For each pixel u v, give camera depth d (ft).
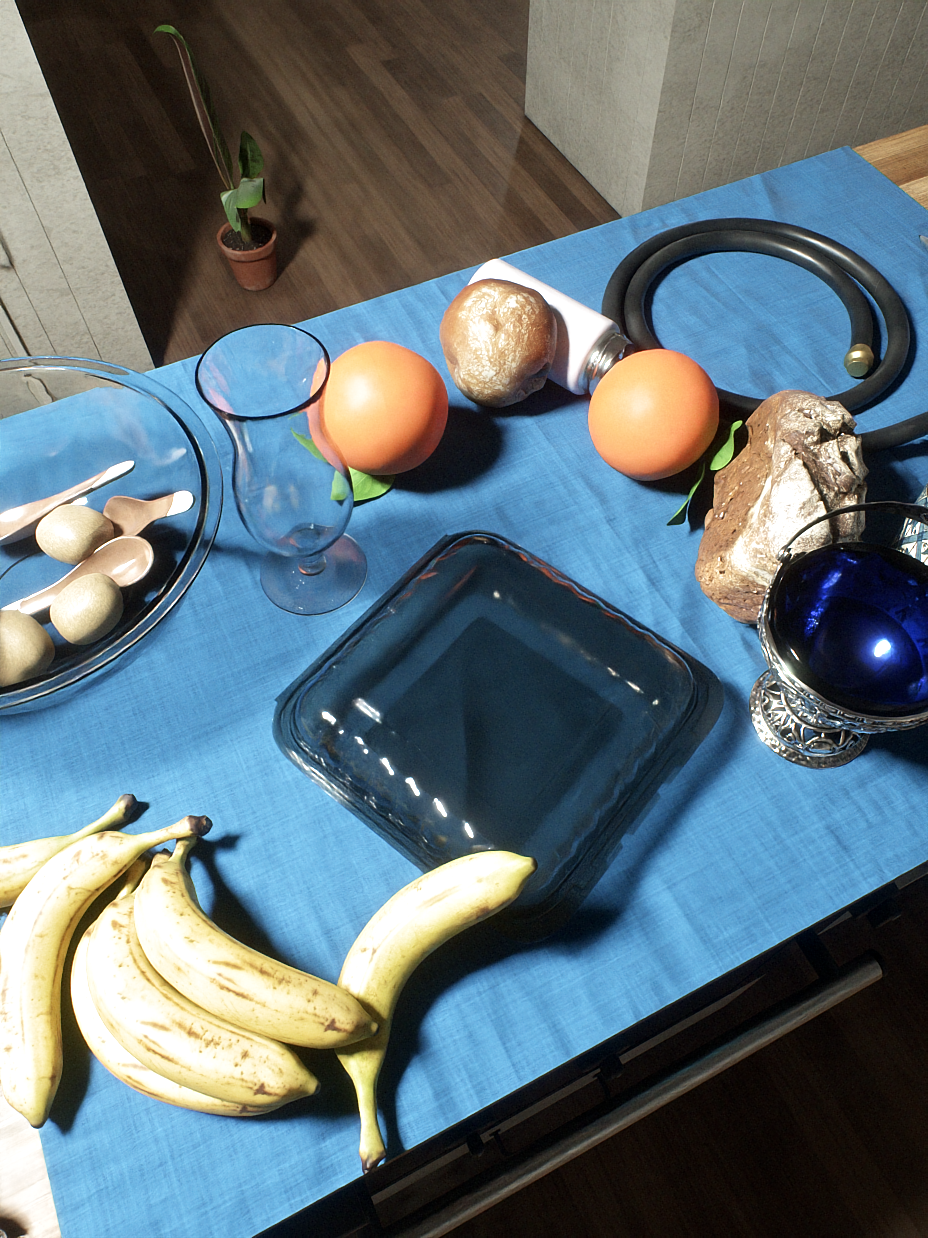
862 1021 4.541
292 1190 1.602
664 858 1.907
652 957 1.804
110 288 6.191
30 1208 1.592
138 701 2.102
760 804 1.967
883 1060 4.450
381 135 8.558
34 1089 1.602
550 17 7.707
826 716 1.707
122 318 6.402
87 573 2.203
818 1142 4.270
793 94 7.364
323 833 1.938
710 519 2.184
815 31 6.983
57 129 5.296
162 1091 1.585
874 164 3.183
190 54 5.961
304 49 9.364
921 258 2.913
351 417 2.181
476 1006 1.758
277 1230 1.745
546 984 1.778
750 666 2.144
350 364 2.192
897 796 1.975
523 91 8.939
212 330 7.176
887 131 8.179
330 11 9.765
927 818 1.949
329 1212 1.759
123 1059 1.604
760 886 1.876
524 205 7.993
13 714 2.086
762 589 1.992
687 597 2.245
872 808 1.962
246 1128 1.652
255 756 2.030
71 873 1.764
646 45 6.722
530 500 2.406
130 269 7.565
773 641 1.748
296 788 1.991
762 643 1.785
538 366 2.398
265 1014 1.533
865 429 2.532
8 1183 1.612
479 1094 1.679
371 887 1.878
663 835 1.932
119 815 1.921
